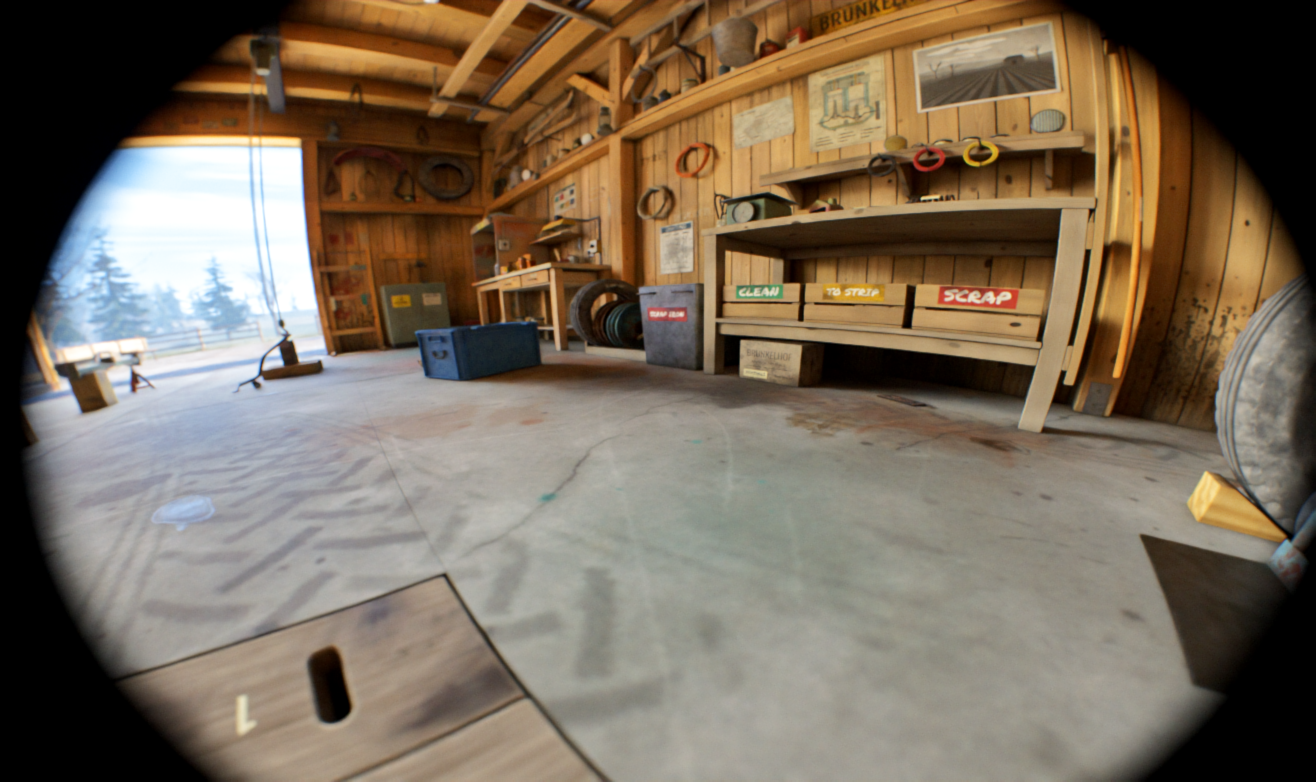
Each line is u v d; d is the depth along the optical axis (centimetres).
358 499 65.7
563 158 304.4
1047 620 34.3
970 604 39.2
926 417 118.3
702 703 29.4
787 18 145.1
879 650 34.3
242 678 25.2
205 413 133.1
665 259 276.1
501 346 205.1
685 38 191.0
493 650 35.1
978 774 19.2
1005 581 42.2
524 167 380.8
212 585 37.2
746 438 100.9
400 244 411.5
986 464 80.1
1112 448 85.7
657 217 268.7
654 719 27.7
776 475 78.6
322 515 58.9
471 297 497.0
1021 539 50.9
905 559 49.4
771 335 163.5
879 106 141.9
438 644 34.9
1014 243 125.8
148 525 47.7
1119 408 120.3
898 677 30.5
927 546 51.9
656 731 26.5
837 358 209.9
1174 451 80.5
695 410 128.0
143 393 201.4
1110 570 40.4
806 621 39.5
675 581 47.4
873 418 117.6
